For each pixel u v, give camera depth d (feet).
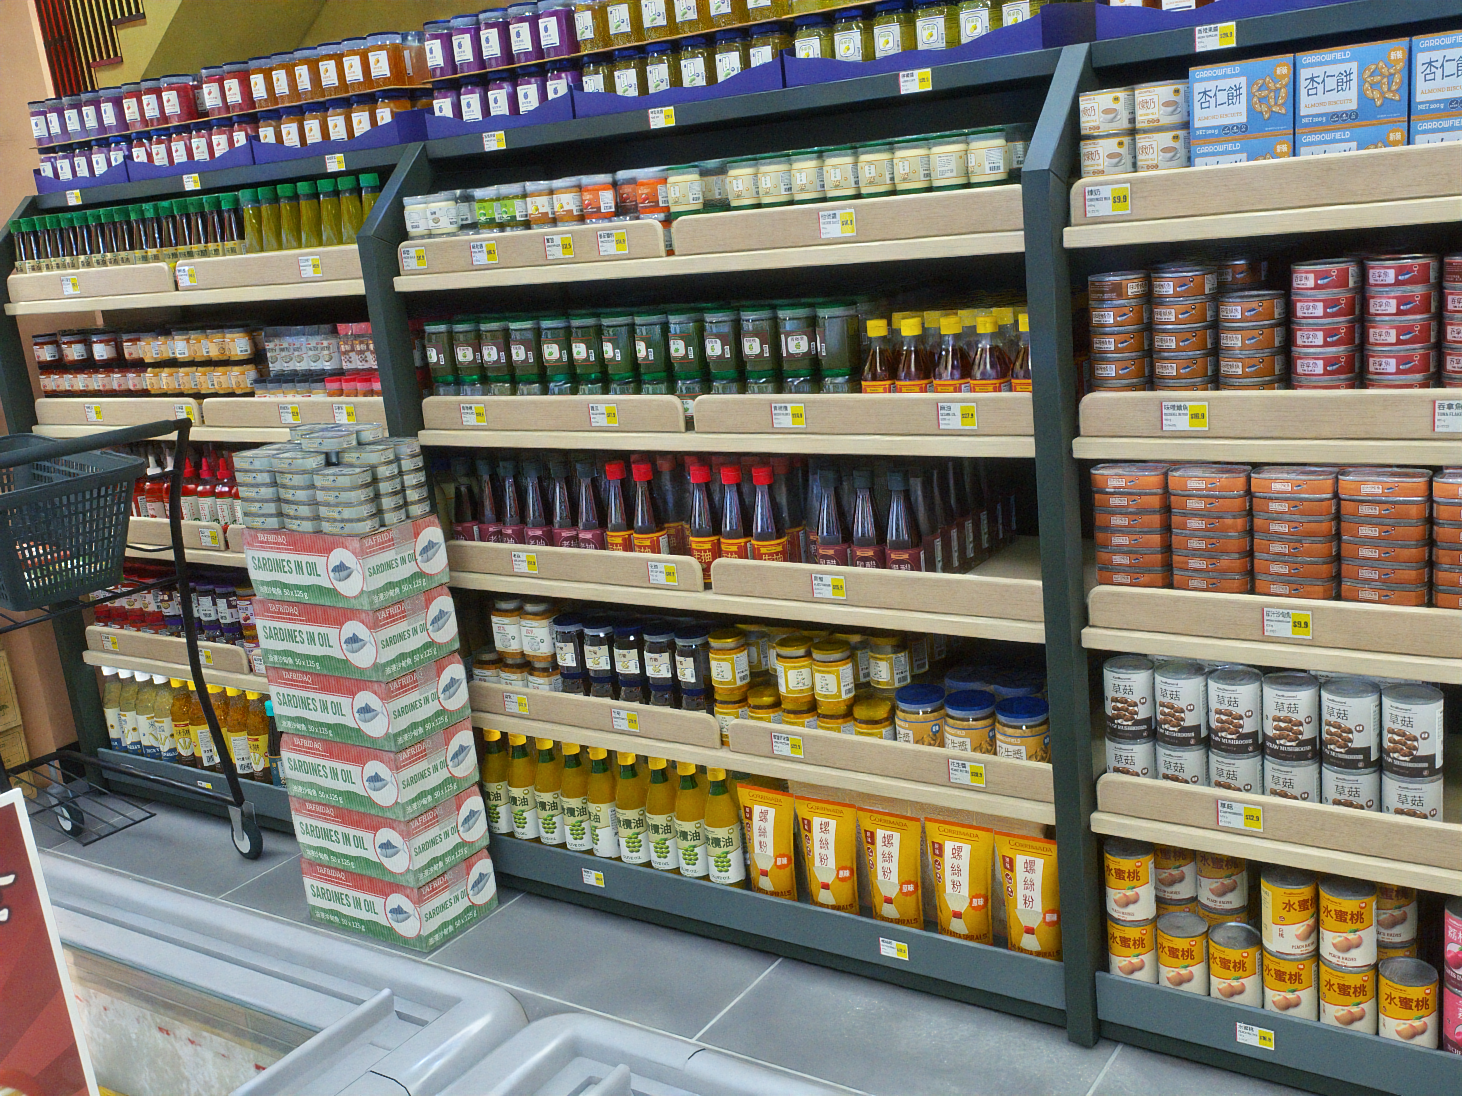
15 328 11.307
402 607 8.655
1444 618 5.997
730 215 7.416
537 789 9.304
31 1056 2.294
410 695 8.738
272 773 10.860
